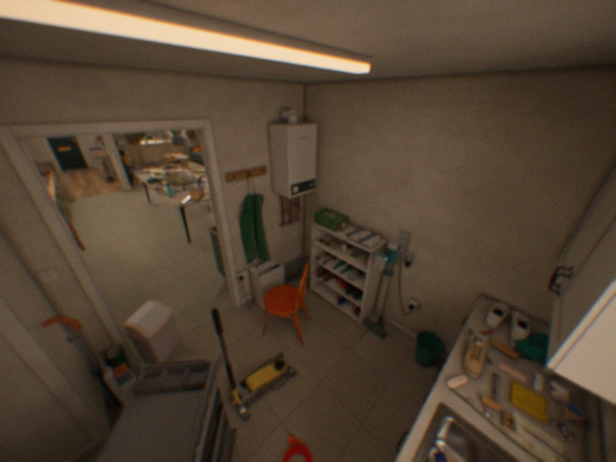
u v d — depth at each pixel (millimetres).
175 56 1129
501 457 1027
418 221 2096
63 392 1369
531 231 1562
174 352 2384
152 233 4511
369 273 2335
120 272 3477
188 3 514
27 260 1492
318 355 2378
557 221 1458
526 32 676
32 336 1194
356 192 2477
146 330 2079
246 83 2078
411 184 2034
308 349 2434
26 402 1266
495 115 1506
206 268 3589
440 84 1660
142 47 948
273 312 2287
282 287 2591
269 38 721
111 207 5573
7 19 637
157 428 1043
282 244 3116
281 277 2895
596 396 1177
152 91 1643
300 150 2389
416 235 2152
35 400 1292
